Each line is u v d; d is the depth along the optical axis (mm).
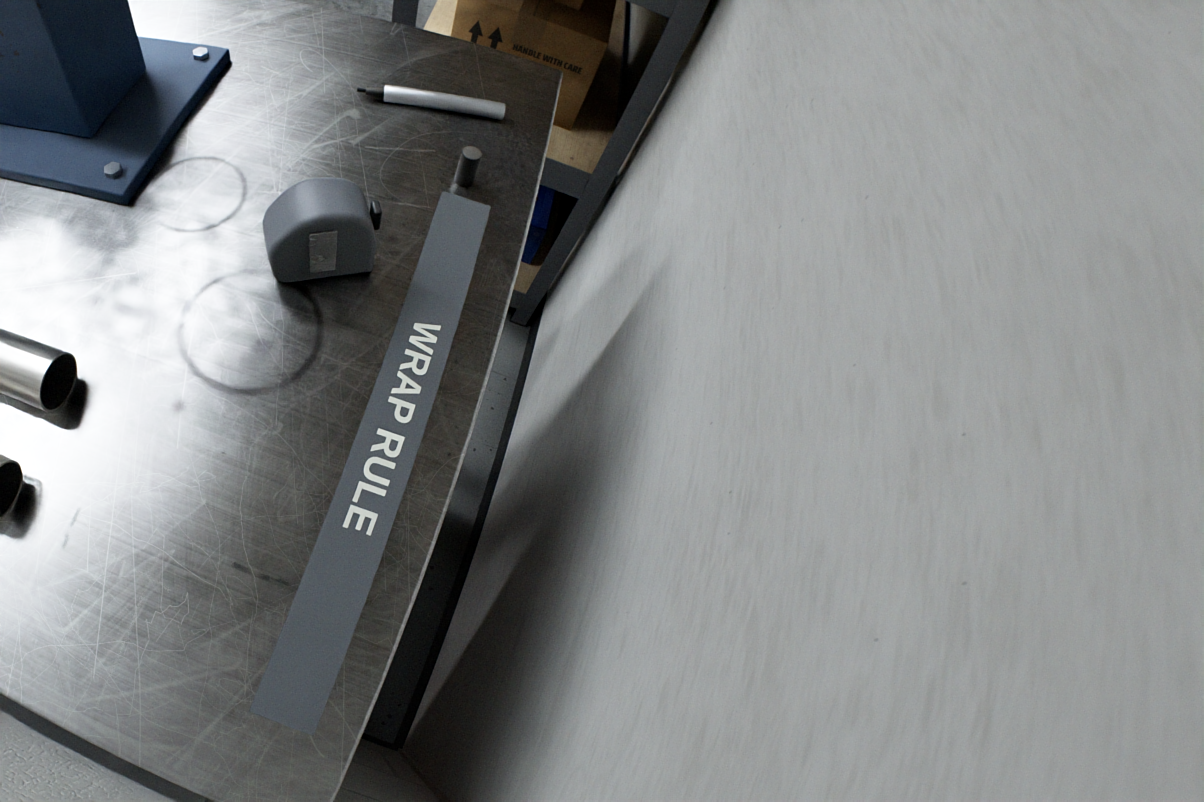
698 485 402
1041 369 114
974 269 157
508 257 425
